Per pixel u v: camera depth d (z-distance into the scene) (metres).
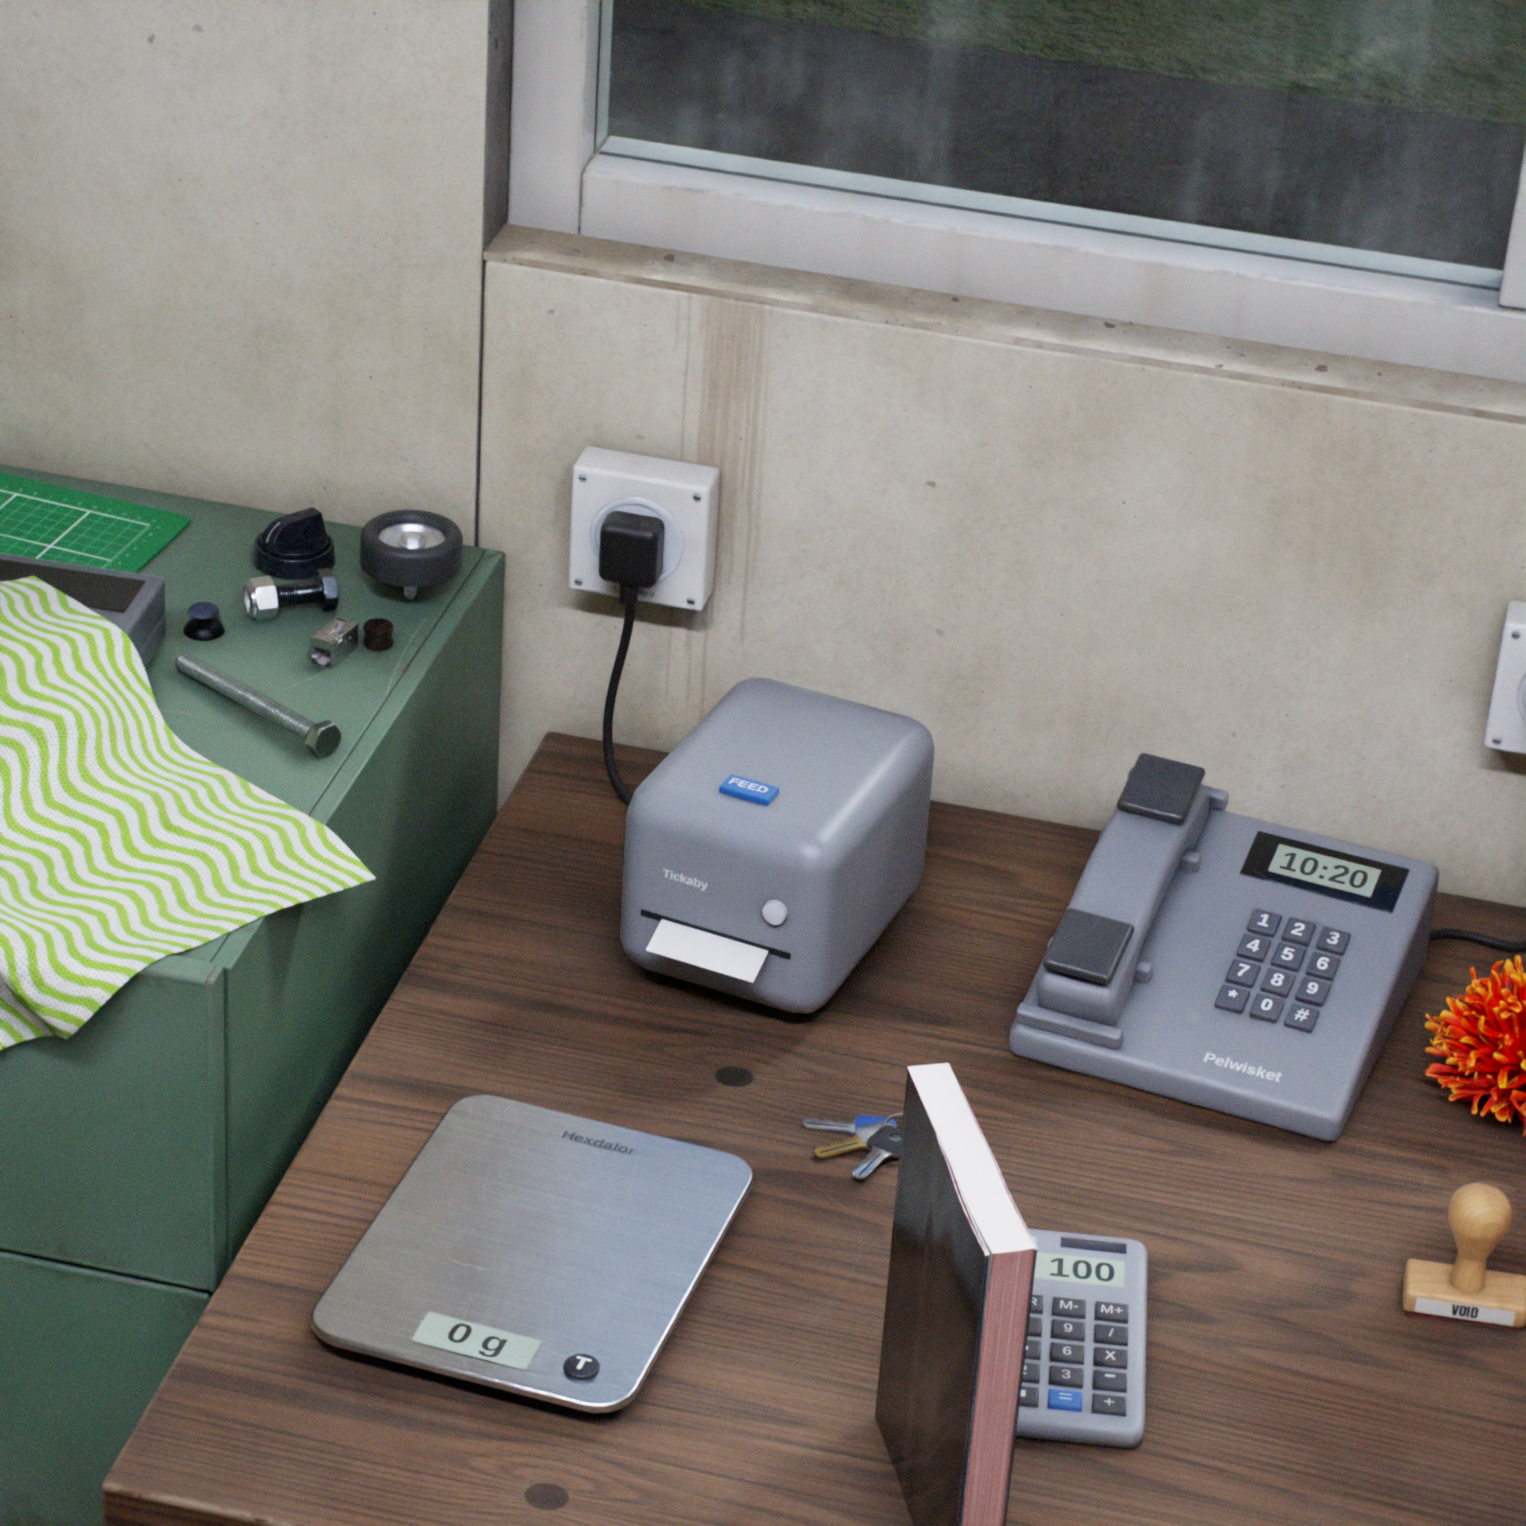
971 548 2.441
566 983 2.335
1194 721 2.462
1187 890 2.354
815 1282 2.117
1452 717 2.418
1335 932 2.322
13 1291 2.237
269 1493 1.956
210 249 2.468
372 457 2.511
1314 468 2.361
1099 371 2.364
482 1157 2.161
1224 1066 2.262
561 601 2.529
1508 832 2.447
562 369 2.449
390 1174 2.173
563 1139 2.178
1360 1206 2.200
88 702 2.250
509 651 2.556
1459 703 2.413
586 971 2.346
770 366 2.414
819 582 2.478
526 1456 1.989
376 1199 2.154
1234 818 2.391
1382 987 2.298
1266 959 2.315
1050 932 2.409
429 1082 2.246
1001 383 2.383
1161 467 2.384
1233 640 2.428
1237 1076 2.258
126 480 2.563
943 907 2.426
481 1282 2.072
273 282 2.468
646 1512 1.960
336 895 2.286
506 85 2.410
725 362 2.420
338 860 2.218
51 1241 2.212
